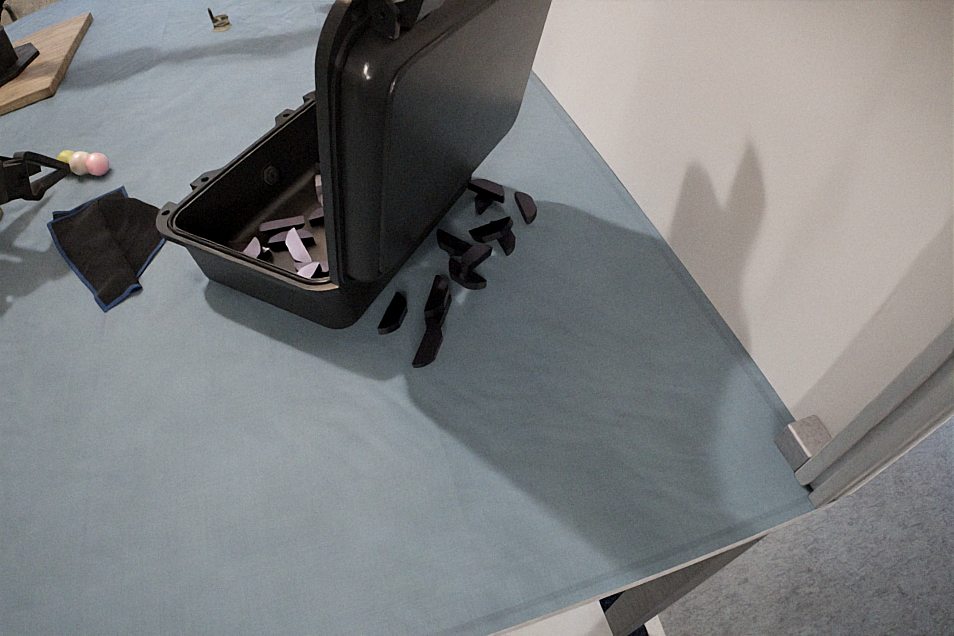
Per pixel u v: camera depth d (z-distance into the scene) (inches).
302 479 15.23
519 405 16.64
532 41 15.98
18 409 16.46
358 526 14.47
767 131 14.07
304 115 21.57
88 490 14.91
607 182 22.96
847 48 10.83
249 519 14.54
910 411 10.80
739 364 17.54
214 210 19.24
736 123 15.14
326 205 12.19
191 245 16.98
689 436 16.03
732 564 48.07
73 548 13.91
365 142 10.68
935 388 10.08
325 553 14.05
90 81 29.88
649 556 14.02
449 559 13.98
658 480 15.24
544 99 26.91
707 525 14.49
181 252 20.61
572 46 23.44
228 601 13.29
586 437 16.01
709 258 18.41
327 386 17.03
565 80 25.20
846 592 46.31
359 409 16.55
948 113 9.13
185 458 15.57
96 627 12.74
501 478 15.27
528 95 27.13
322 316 17.50
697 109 16.64
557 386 17.04
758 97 13.97
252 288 18.24
